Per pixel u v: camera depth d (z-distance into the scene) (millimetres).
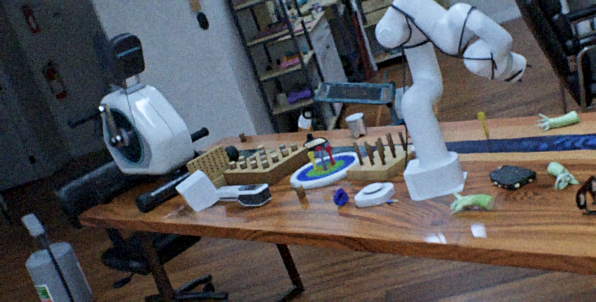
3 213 6925
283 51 6226
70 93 8945
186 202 2914
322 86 5679
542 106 5123
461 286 3264
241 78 5397
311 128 5846
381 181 2404
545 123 2329
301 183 2582
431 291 3309
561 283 3031
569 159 2073
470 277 3310
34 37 8806
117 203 3247
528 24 3724
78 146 9107
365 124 2947
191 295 3792
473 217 1932
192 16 5169
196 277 4356
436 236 1900
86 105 8963
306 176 2671
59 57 8838
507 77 2026
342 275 3745
